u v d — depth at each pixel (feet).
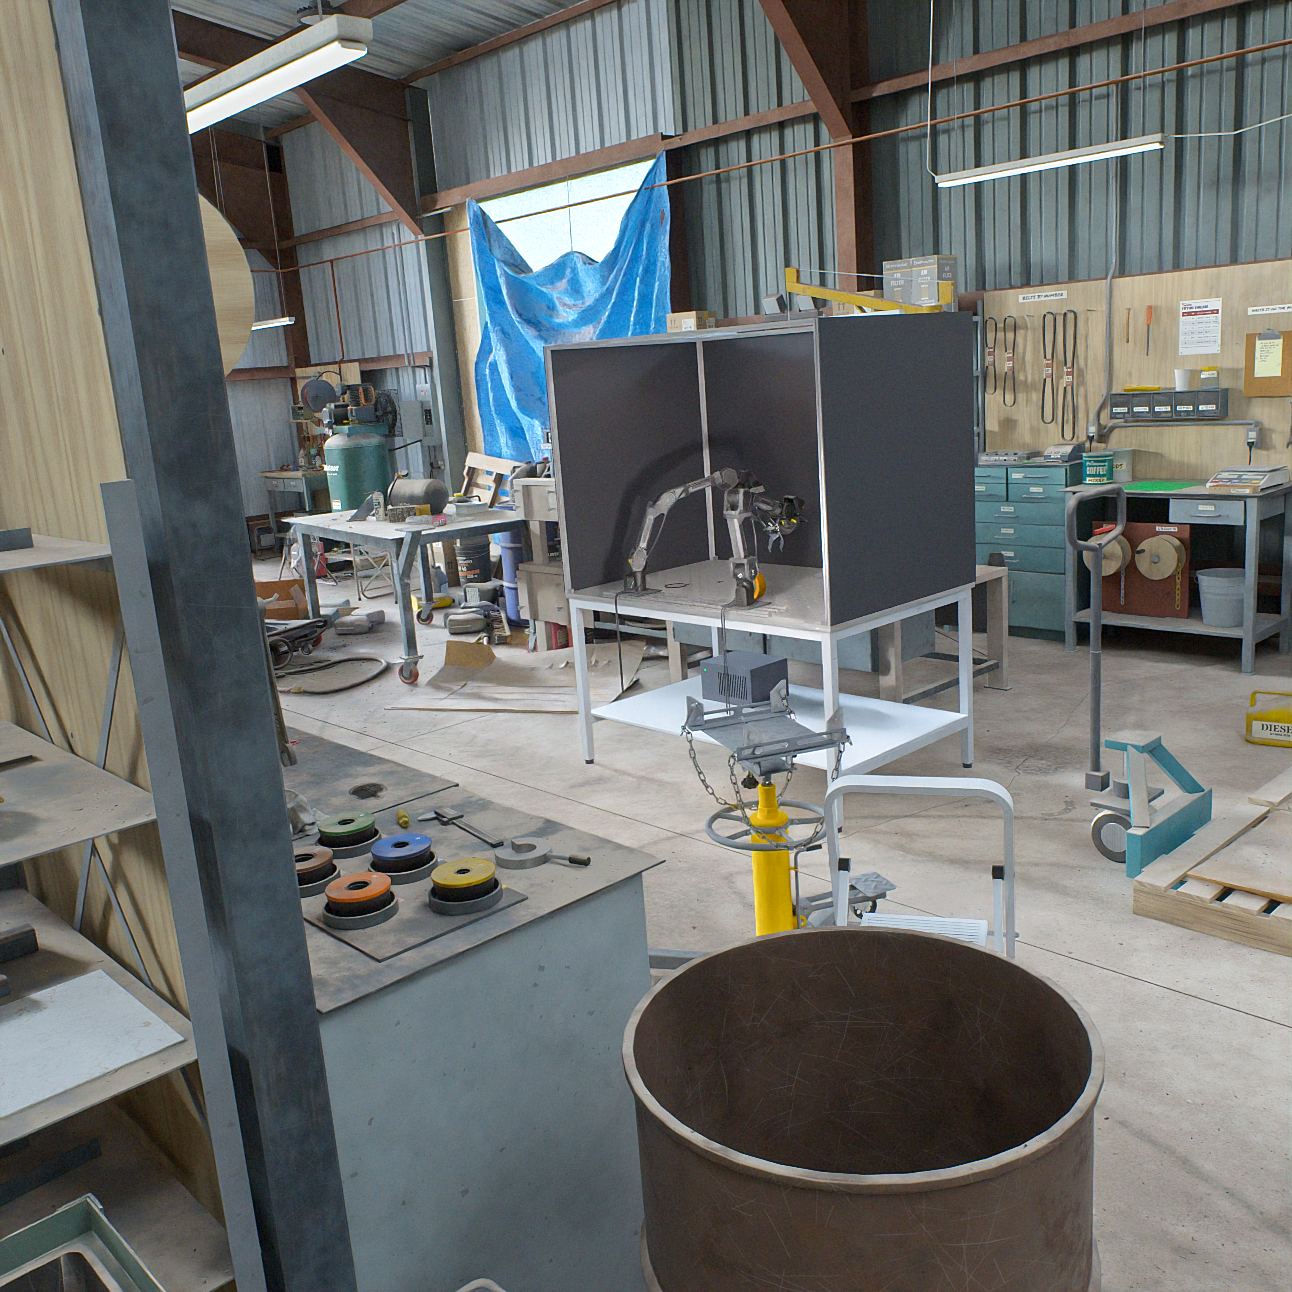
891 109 25.414
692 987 5.663
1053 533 22.434
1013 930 7.598
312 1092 5.341
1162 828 12.638
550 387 16.726
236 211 42.346
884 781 7.357
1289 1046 9.659
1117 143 19.010
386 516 26.190
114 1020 5.379
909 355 14.450
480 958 5.984
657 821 15.439
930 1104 5.955
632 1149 6.887
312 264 41.718
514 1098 6.238
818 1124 6.121
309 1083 5.325
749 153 28.336
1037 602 22.949
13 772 5.557
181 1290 5.209
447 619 28.508
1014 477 22.768
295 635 25.847
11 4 4.678
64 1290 3.929
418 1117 5.833
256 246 42.646
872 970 5.908
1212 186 21.165
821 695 17.796
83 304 4.767
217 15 33.172
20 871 6.955
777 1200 4.235
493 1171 6.196
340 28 6.926
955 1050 5.807
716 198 29.236
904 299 24.190
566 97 32.256
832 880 7.781
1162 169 21.724
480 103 34.859
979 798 15.406
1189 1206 7.983
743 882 13.445
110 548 4.562
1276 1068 9.387
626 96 30.767
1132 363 22.058
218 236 7.208
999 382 24.038
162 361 4.547
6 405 5.695
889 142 25.552
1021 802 15.169
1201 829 13.262
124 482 4.566
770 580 17.175
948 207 24.873
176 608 4.710
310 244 43.028
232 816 4.940
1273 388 20.323
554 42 32.137
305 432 44.491
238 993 5.067
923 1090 5.957
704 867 13.923
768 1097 6.031
